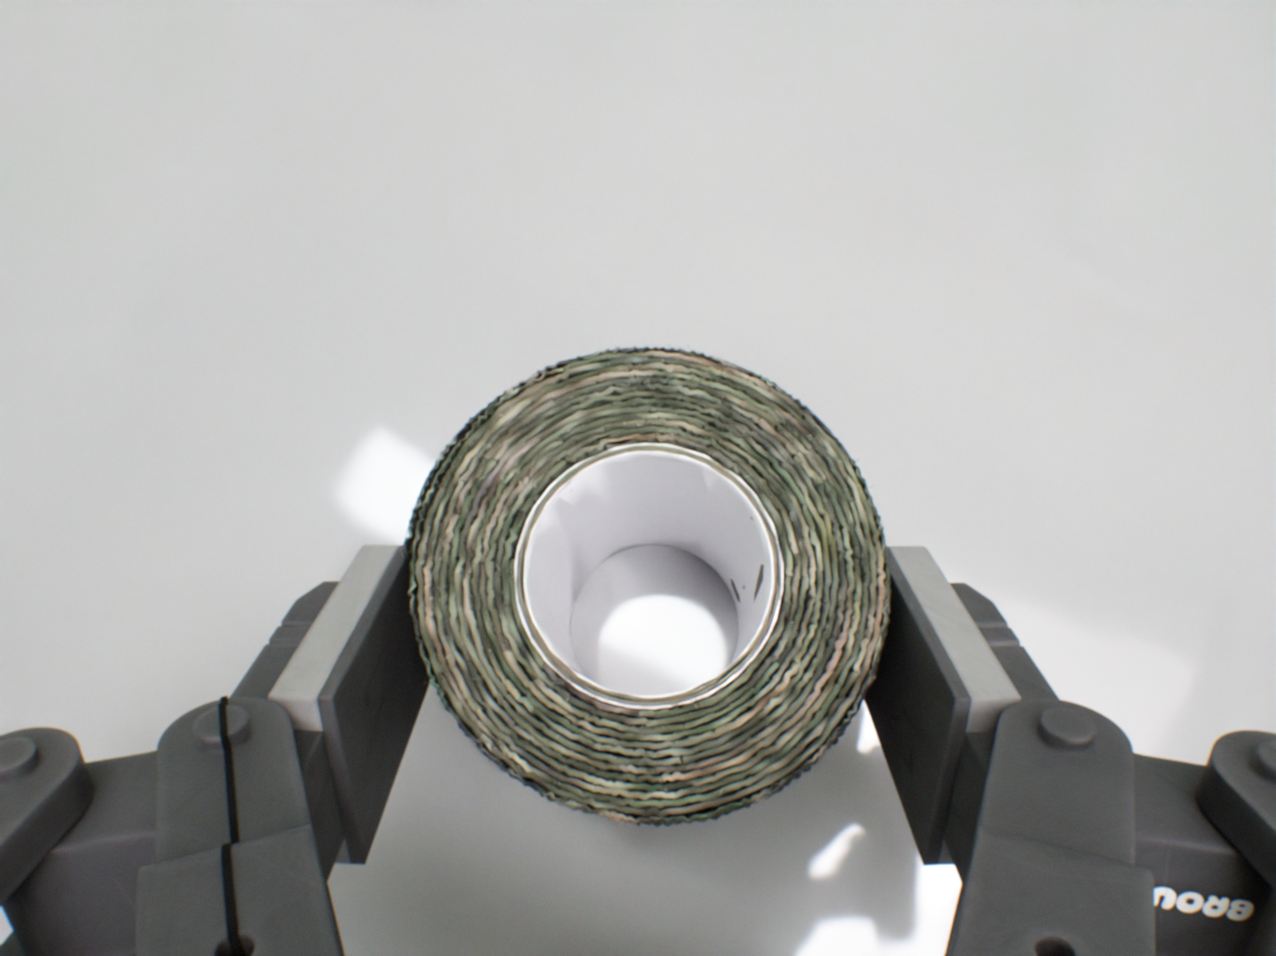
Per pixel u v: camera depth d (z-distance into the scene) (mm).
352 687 91
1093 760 75
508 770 100
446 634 105
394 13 193
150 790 77
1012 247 173
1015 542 157
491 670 103
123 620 156
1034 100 183
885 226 175
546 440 110
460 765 148
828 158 180
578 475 108
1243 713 148
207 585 157
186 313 173
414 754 149
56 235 179
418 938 140
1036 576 155
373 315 172
